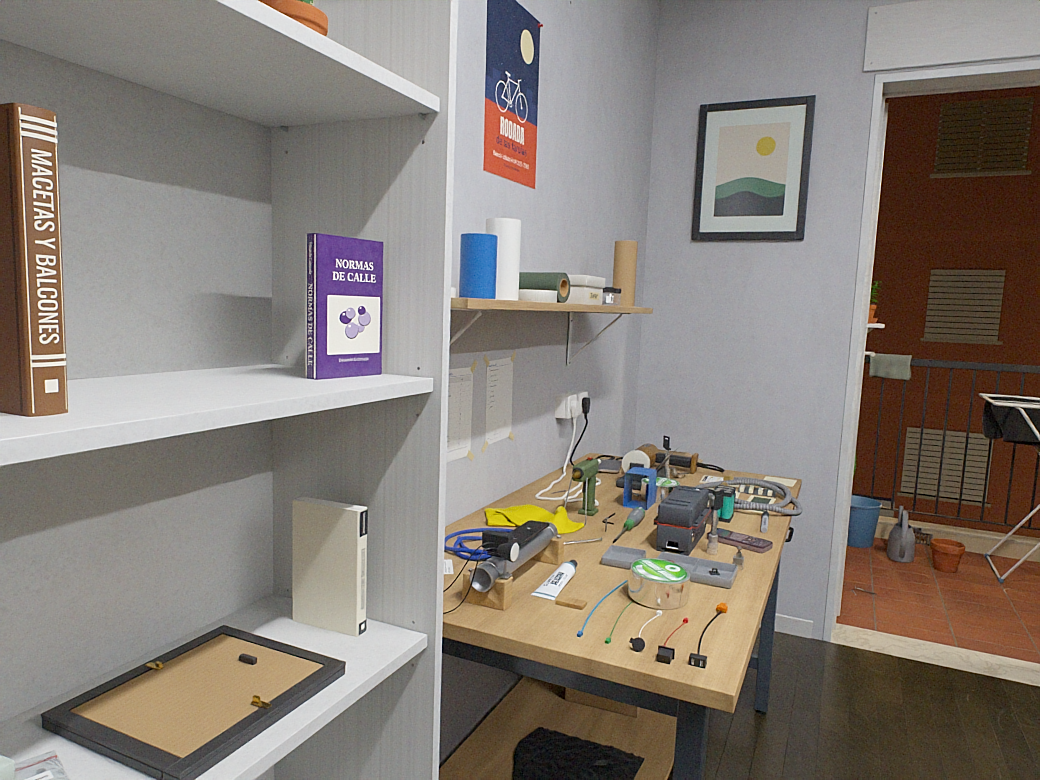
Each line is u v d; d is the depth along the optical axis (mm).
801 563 2798
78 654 828
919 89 2591
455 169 1523
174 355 912
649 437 3010
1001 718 2284
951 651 2737
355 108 904
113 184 818
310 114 942
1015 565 3456
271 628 991
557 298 1609
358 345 927
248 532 1053
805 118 2622
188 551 957
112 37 683
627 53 2511
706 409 2898
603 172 2386
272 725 767
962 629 2937
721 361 2855
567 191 2110
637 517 1647
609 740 1758
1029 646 2804
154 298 879
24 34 684
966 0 2392
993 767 2030
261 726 750
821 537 2758
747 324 2800
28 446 482
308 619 1005
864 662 2623
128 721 738
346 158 976
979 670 2595
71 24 654
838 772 1982
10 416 551
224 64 751
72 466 803
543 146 1927
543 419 2090
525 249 1878
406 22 917
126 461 863
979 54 2391
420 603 994
